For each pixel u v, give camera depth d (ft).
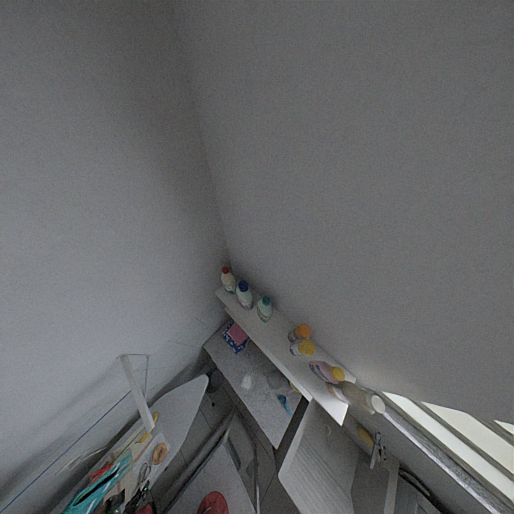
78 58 0.677
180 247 1.739
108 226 1.108
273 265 1.744
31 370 1.259
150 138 1.013
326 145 0.685
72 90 0.709
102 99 0.785
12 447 1.529
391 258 0.782
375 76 0.482
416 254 0.695
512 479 1.300
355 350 1.601
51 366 1.369
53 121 0.716
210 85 0.915
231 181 1.343
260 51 0.648
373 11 0.420
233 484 2.739
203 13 0.712
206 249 2.117
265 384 3.787
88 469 3.228
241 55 0.706
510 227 0.475
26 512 2.359
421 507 2.548
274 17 0.559
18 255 0.862
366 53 0.468
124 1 0.684
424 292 0.769
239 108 0.873
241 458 4.373
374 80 0.488
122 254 1.294
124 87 0.816
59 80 0.672
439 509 3.046
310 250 1.167
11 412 1.326
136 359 2.316
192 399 3.590
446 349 0.872
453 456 1.722
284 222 1.183
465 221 0.532
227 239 2.279
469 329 0.727
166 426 3.292
